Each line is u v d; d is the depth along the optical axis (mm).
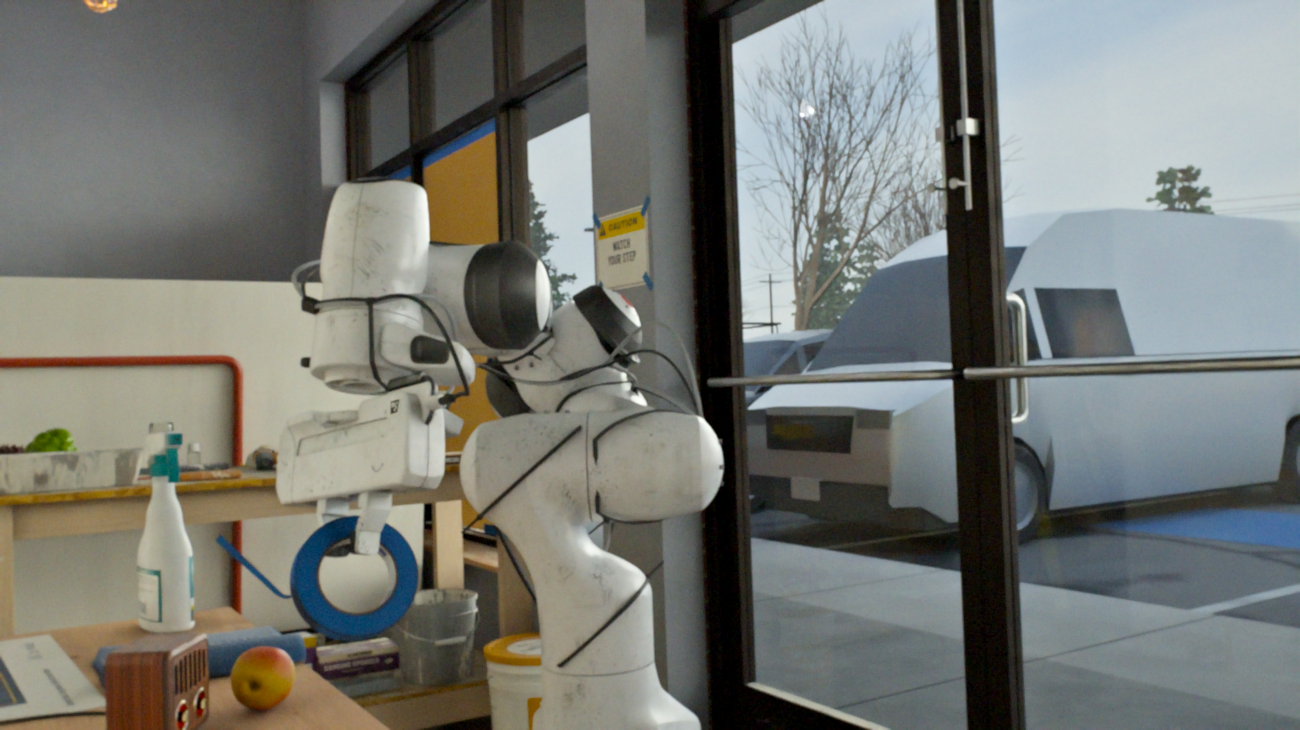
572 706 1016
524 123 4078
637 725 1019
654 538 2895
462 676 3156
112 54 5373
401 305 885
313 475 888
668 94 2931
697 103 2937
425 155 4799
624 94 2997
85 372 3355
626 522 1044
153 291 3434
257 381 3629
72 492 2548
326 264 892
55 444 2799
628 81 2978
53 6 5245
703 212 2921
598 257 3128
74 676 1224
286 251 5776
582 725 1012
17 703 1121
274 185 5758
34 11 5201
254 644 1232
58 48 5248
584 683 1014
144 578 1448
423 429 813
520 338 970
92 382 3368
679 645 2873
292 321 3670
